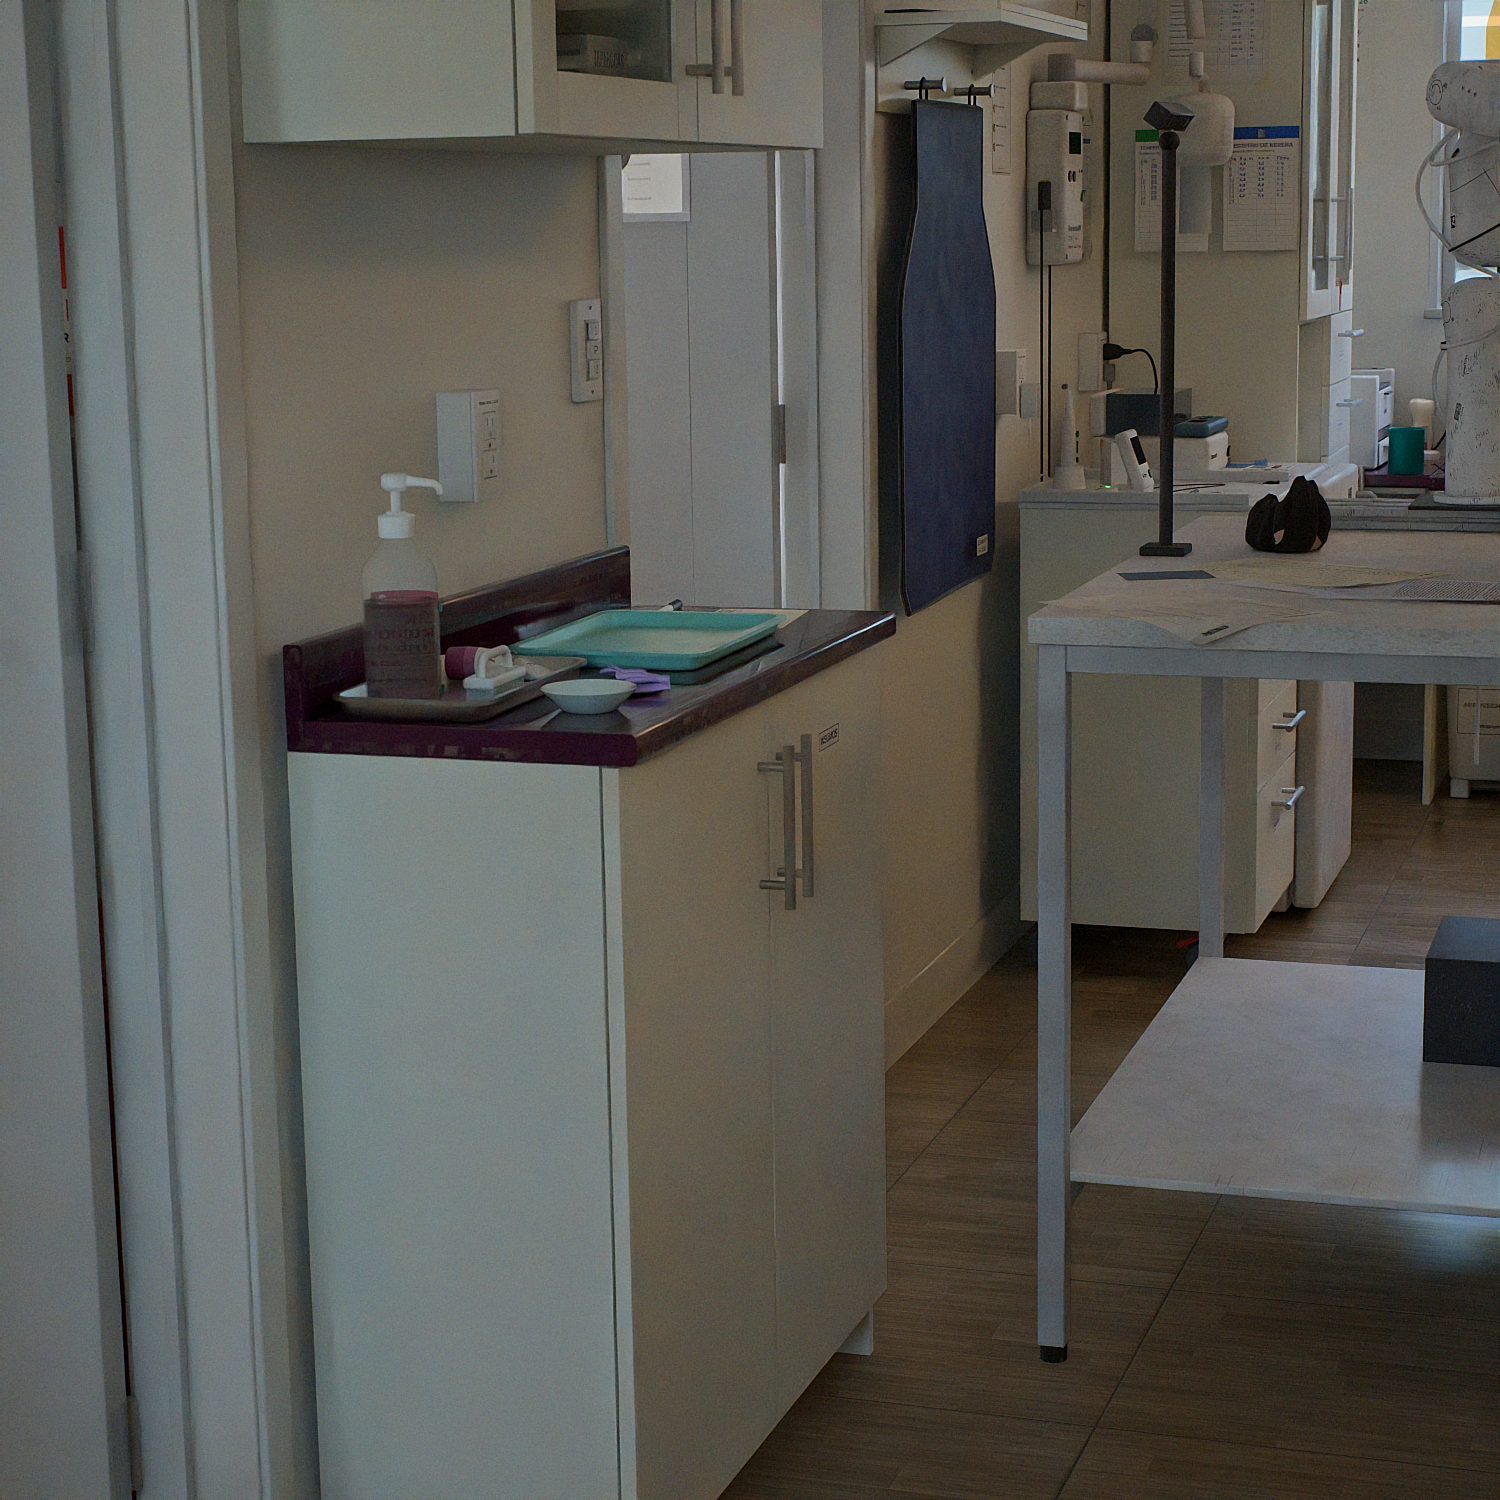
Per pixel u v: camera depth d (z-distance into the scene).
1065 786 3.386
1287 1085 3.828
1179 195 5.980
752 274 4.437
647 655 2.959
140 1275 2.754
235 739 2.634
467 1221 2.747
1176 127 3.844
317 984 2.753
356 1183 2.778
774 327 4.464
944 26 4.394
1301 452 6.353
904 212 4.656
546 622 3.246
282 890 2.757
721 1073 2.922
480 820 2.669
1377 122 7.058
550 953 2.670
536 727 2.652
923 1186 4.160
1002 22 4.389
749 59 3.064
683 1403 2.856
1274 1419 3.340
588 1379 2.735
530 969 2.680
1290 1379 3.453
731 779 2.914
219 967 2.668
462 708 2.671
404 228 2.945
